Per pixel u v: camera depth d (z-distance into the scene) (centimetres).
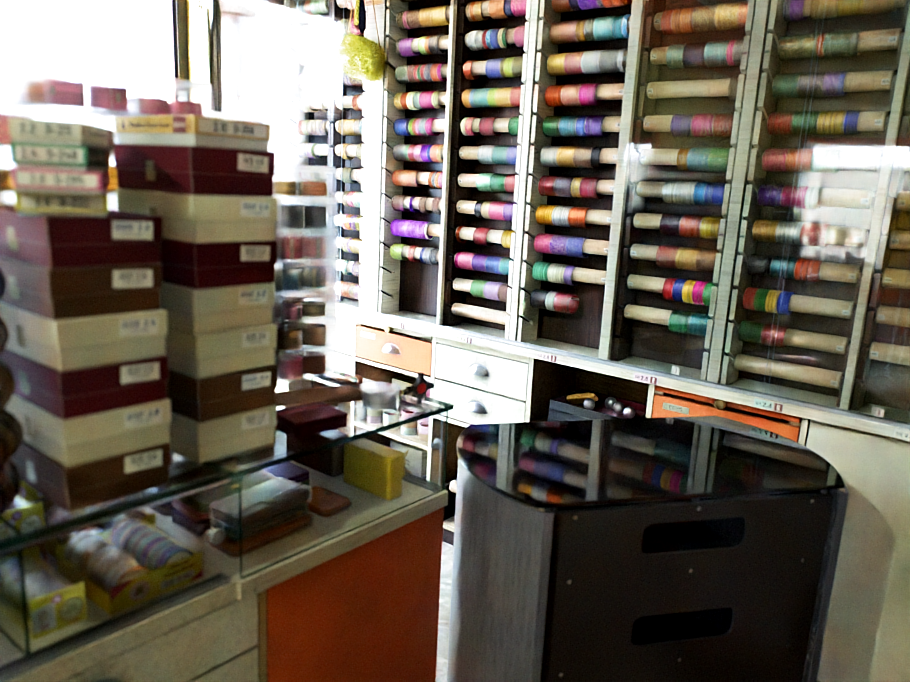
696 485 159.3
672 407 231.1
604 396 273.0
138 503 113.0
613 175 249.4
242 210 124.3
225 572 133.6
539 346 258.4
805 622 169.9
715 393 217.6
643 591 156.5
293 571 139.6
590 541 150.4
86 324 104.1
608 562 152.6
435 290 306.8
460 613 171.3
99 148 113.3
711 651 164.9
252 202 125.5
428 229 290.0
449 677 182.3
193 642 126.0
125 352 109.6
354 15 280.9
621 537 152.1
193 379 124.3
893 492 195.3
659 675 162.7
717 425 201.2
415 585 171.5
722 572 160.6
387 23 283.1
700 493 155.2
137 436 113.4
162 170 121.1
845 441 200.9
